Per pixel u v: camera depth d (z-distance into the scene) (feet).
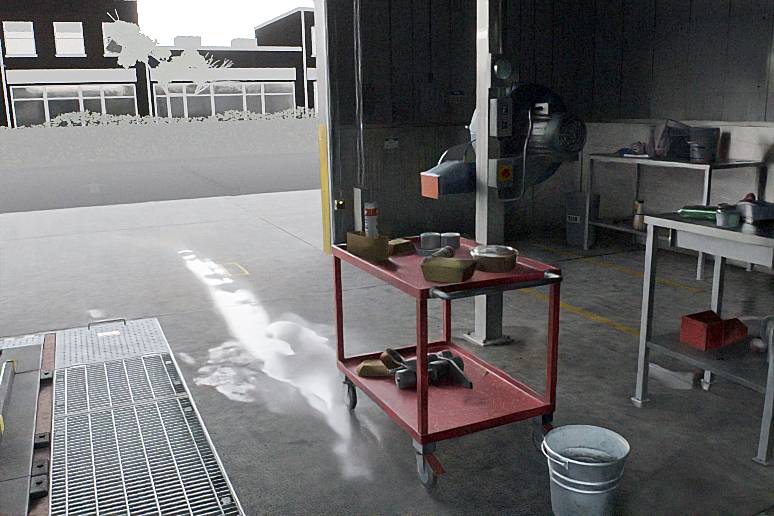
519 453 9.008
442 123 22.042
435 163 22.228
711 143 17.321
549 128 12.293
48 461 8.861
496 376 9.902
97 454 9.171
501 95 12.148
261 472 8.663
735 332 9.980
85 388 11.466
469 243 10.227
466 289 7.832
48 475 8.572
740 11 17.819
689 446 9.054
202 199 35.446
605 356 12.384
